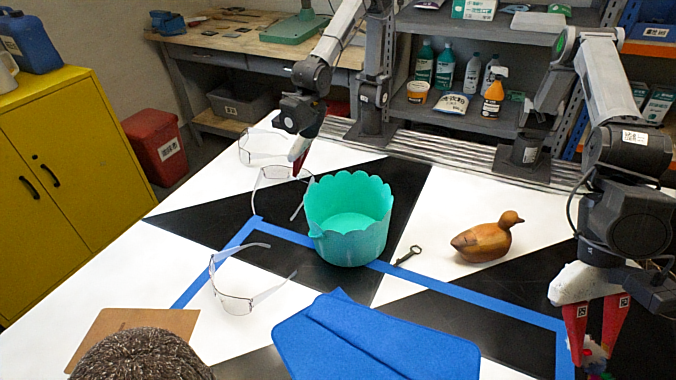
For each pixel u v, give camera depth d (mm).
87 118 1736
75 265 1864
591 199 457
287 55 1875
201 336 661
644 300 409
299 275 756
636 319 647
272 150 1125
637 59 1785
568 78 720
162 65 2510
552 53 669
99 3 2048
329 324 658
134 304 720
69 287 760
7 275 1595
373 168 1029
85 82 1687
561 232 812
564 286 463
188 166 2548
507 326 648
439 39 2150
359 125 1137
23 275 1654
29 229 1629
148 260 806
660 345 610
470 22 1649
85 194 1819
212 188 994
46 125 1587
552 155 1744
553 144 1711
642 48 1356
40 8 1809
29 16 1592
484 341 629
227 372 609
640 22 1413
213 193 977
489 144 2158
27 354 651
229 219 896
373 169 1025
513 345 622
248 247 822
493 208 882
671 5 1443
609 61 532
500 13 1735
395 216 876
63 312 714
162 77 2534
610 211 402
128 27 2231
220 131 2611
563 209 868
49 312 716
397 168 1024
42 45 1647
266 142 1163
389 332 647
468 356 610
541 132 870
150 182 2489
